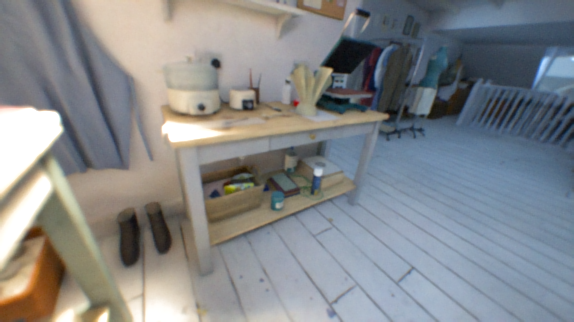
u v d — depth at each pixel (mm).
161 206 1324
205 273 1029
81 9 812
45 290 802
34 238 954
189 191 789
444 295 1042
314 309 932
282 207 1245
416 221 1545
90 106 898
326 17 1427
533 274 1202
